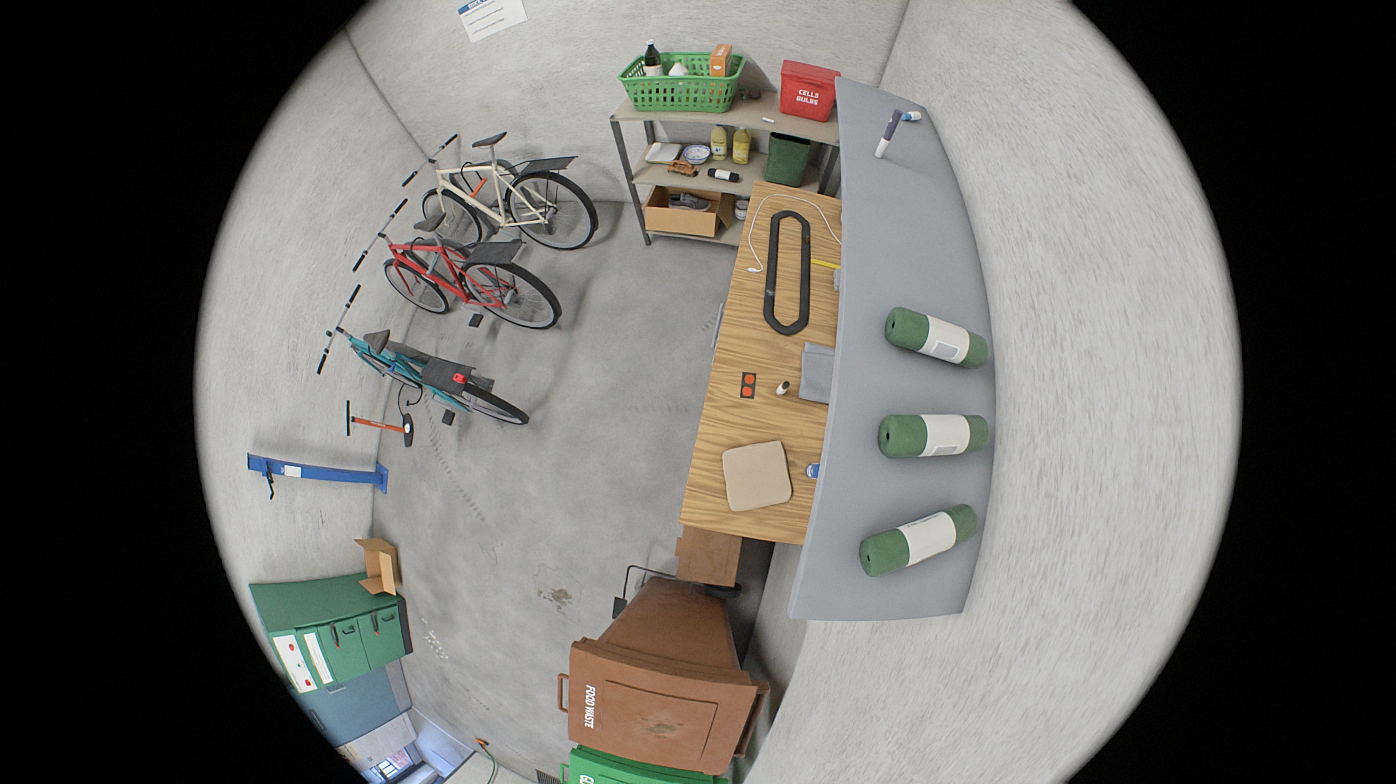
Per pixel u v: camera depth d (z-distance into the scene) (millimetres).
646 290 1974
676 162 1405
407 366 1188
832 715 482
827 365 928
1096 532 147
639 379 1849
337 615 658
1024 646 173
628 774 539
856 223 443
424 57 558
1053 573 188
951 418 334
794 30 758
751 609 1567
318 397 1046
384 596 1270
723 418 899
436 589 1495
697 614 1180
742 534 830
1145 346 112
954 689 238
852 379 387
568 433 1777
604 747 576
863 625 566
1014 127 265
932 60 452
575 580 1587
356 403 1452
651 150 1480
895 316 368
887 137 432
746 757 775
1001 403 369
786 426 895
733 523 837
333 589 824
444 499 1658
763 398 912
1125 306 138
